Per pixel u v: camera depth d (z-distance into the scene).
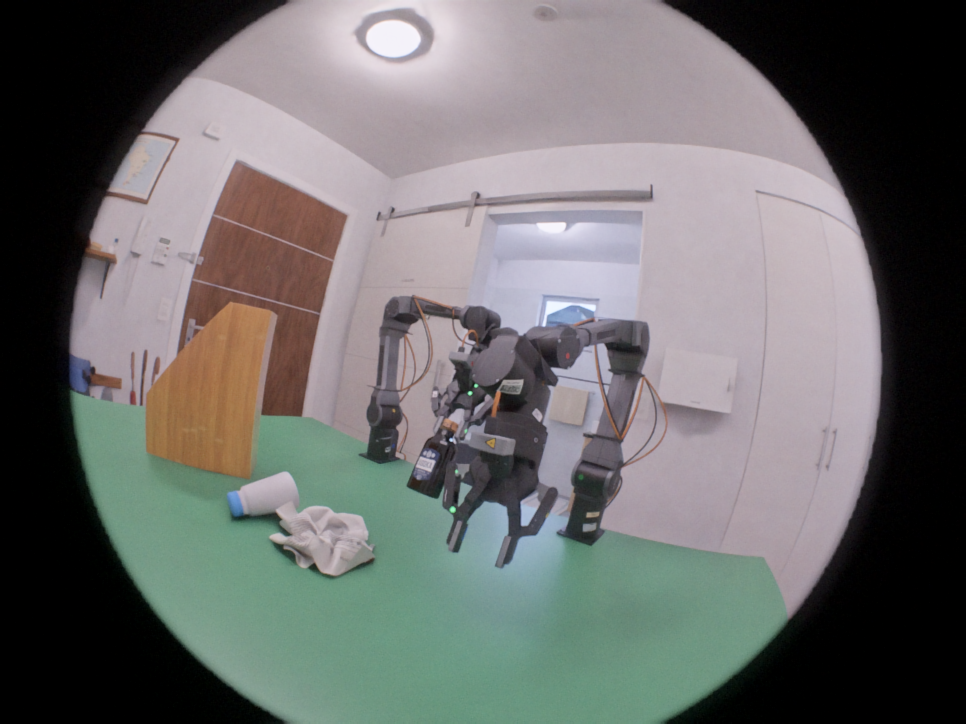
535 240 3.401
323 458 0.775
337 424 2.425
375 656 0.226
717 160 1.303
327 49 1.088
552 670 0.237
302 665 0.179
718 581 0.397
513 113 1.593
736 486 1.150
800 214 1.031
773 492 1.037
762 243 1.179
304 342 2.222
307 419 1.129
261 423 0.907
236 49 0.787
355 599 0.310
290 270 2.031
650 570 0.466
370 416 0.874
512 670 0.236
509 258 4.115
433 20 0.936
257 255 1.804
